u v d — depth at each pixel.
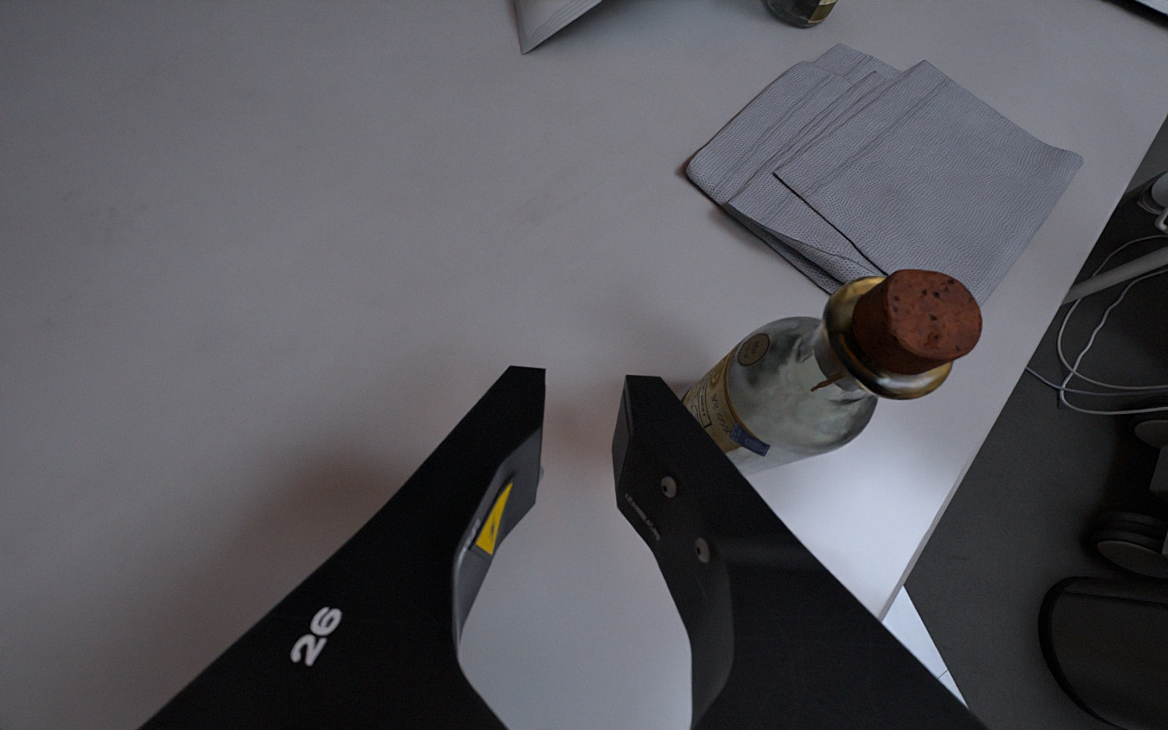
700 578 0.086
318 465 0.203
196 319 0.220
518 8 0.303
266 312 0.224
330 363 0.219
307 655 0.059
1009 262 0.261
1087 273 1.407
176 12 0.281
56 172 0.239
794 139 0.285
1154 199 1.041
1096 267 1.418
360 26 0.291
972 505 1.134
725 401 0.159
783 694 0.062
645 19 0.316
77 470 0.194
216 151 0.252
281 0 0.292
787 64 0.314
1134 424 1.202
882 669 0.066
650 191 0.269
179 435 0.202
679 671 0.189
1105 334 1.338
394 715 0.056
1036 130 0.314
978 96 0.321
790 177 0.270
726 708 0.060
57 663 0.172
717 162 0.273
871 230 0.263
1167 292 1.410
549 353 0.230
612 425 0.221
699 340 0.240
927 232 0.266
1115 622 0.926
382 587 0.067
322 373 0.217
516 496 0.101
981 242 0.265
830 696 0.062
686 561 0.090
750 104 0.293
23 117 0.248
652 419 0.104
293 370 0.216
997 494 1.149
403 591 0.067
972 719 0.062
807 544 0.211
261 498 0.197
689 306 0.246
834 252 0.255
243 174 0.248
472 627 0.188
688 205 0.268
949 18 0.346
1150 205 1.062
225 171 0.248
